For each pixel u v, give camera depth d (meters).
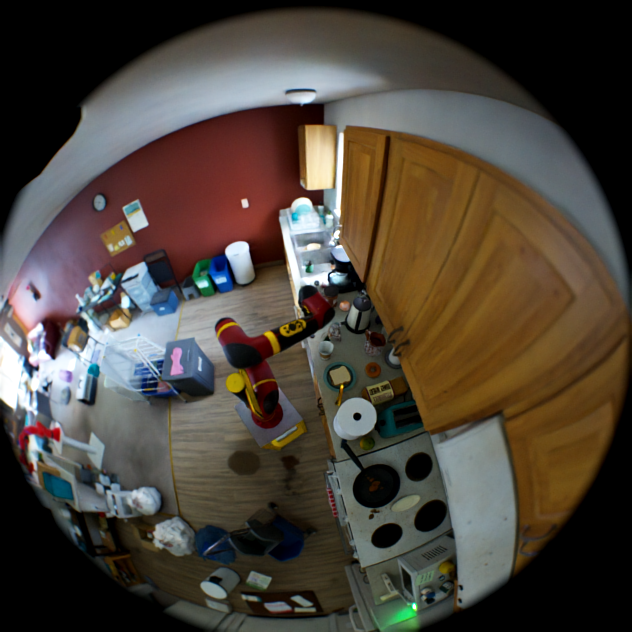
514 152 0.224
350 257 1.138
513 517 0.136
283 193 2.324
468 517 0.232
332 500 0.937
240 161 1.821
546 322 0.186
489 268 0.303
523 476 0.176
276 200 2.387
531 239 0.179
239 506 1.397
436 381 0.558
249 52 0.147
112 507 0.748
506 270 0.260
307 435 1.855
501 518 0.162
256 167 1.942
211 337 2.515
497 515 0.176
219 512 1.329
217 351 2.399
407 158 0.420
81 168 0.376
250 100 0.858
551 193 0.176
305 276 1.762
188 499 1.361
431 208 0.422
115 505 0.782
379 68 0.263
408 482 0.853
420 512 0.722
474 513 0.227
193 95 0.385
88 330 2.629
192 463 1.617
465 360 0.423
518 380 0.253
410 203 0.499
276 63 0.260
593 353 0.079
